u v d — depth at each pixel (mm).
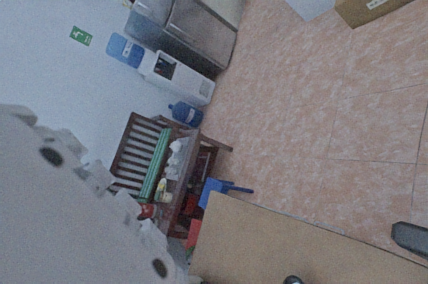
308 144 1507
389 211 1037
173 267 78
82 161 2567
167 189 2097
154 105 2995
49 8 2431
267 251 617
